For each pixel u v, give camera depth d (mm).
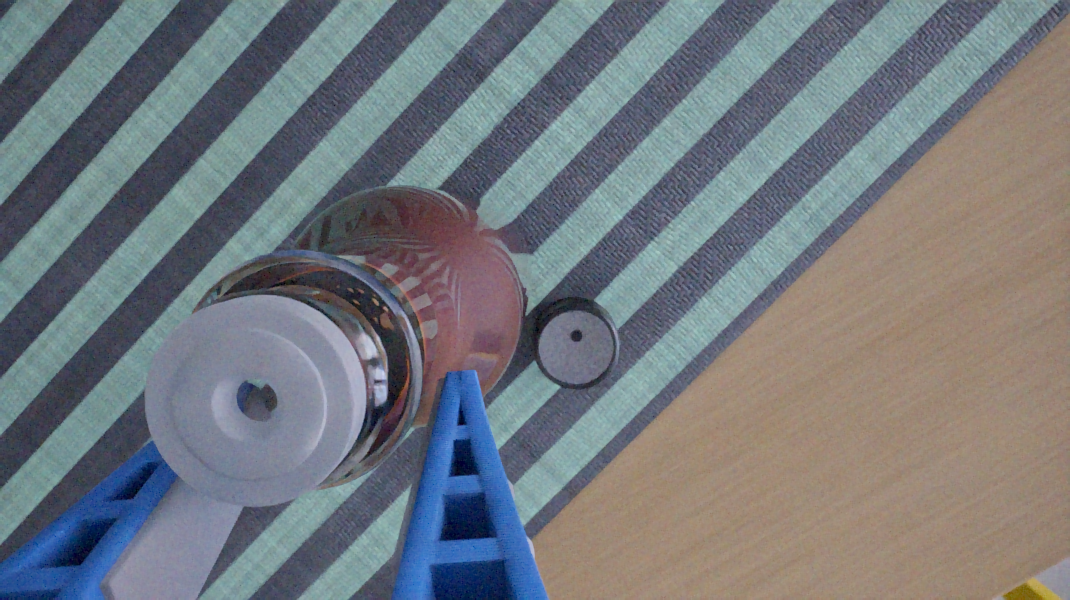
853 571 254
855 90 236
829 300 245
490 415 249
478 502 80
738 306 244
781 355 247
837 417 249
